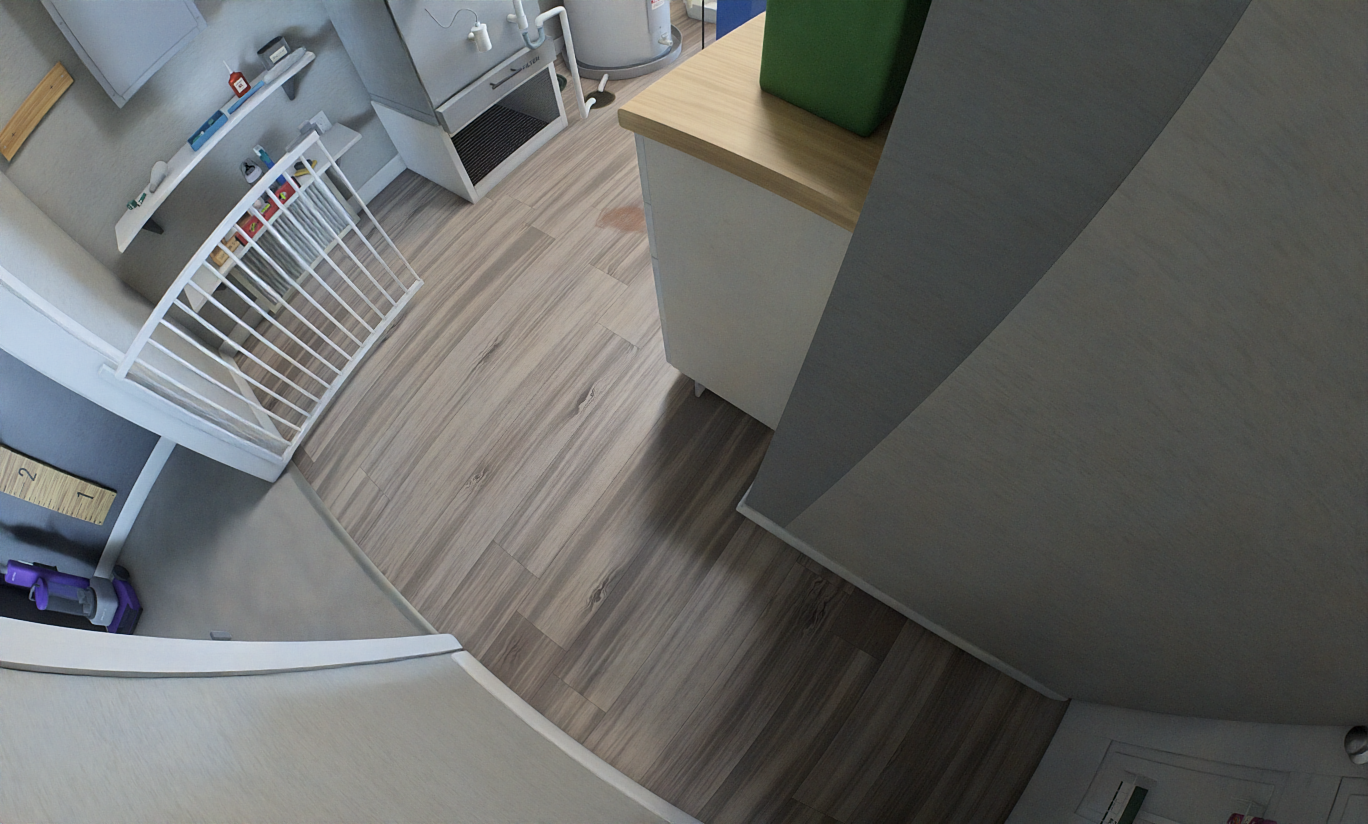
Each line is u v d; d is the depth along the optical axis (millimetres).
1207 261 161
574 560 1267
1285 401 164
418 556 1254
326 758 447
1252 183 118
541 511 1317
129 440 1128
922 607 1069
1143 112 139
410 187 1823
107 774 142
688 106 630
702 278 897
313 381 1467
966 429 419
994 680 1119
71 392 823
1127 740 760
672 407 1437
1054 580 535
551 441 1395
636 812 896
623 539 1291
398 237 1711
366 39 1142
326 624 1153
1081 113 161
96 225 743
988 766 1018
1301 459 171
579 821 733
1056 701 1076
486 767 724
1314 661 238
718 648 1182
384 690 721
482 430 1405
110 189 742
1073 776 840
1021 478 419
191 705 317
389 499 1316
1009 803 962
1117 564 410
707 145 605
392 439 1390
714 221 736
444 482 1342
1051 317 264
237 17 837
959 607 890
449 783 603
